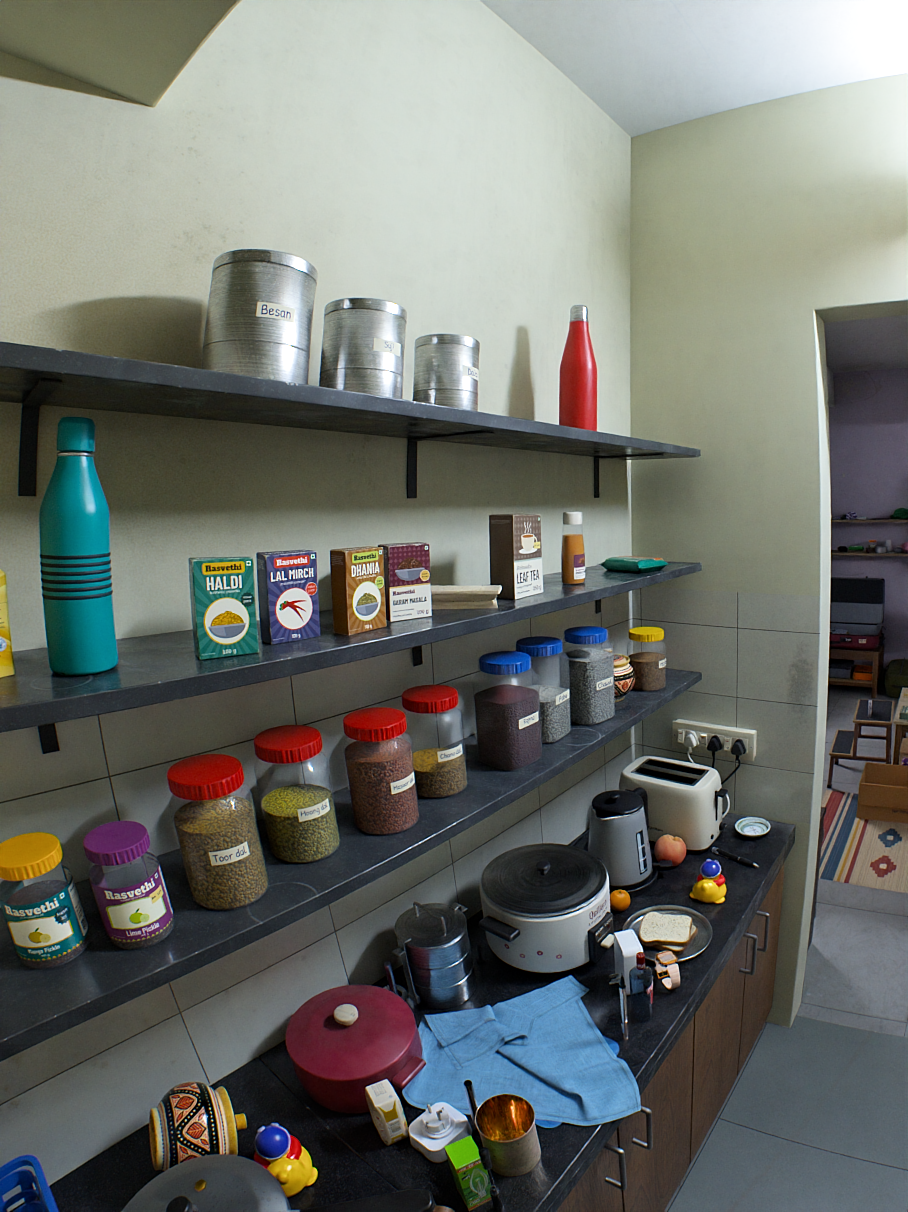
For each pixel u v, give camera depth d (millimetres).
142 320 594
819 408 1499
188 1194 286
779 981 1471
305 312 649
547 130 1381
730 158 1617
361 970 800
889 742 3077
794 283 1529
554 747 1083
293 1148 421
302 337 647
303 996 687
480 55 1142
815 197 1500
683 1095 864
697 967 927
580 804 1457
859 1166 898
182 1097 399
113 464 567
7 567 442
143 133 554
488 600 933
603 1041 733
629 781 1432
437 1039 701
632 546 1740
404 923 828
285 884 563
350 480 910
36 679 377
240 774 550
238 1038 567
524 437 1049
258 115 708
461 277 1138
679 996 848
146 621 596
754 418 1577
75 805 471
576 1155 510
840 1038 1368
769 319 1561
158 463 623
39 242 459
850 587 5428
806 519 1506
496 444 1172
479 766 980
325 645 640
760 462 1567
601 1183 583
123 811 524
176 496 645
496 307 1235
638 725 1719
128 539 583
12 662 374
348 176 876
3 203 412
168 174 598
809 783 1474
